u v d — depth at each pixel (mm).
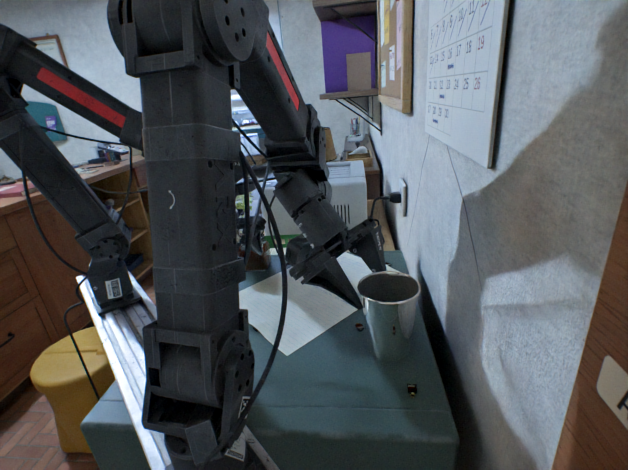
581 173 200
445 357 550
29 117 495
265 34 321
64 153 3329
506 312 311
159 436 361
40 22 2894
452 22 412
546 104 233
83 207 532
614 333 146
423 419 379
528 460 280
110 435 414
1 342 1626
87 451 1407
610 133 176
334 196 1168
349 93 1507
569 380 220
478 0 326
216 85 251
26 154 484
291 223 1224
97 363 1331
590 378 163
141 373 442
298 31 2710
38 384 1270
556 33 219
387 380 434
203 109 238
